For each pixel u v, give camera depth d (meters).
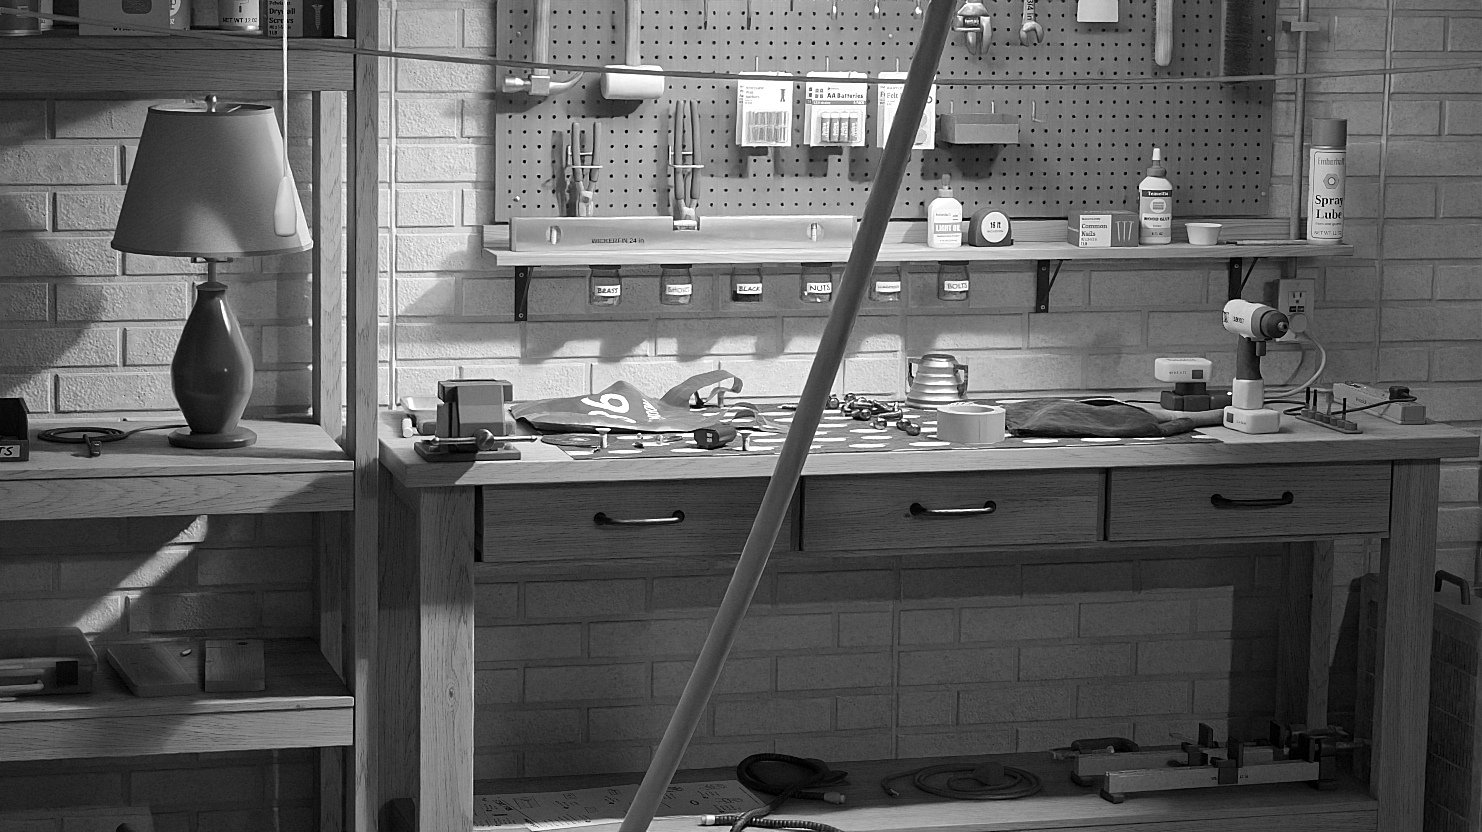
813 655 6.391
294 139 6.013
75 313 5.956
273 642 6.072
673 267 6.107
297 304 6.052
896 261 6.211
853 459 5.738
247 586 6.107
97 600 6.038
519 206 6.101
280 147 5.690
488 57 6.074
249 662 5.830
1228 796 6.169
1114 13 6.290
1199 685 6.596
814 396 0.863
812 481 5.785
